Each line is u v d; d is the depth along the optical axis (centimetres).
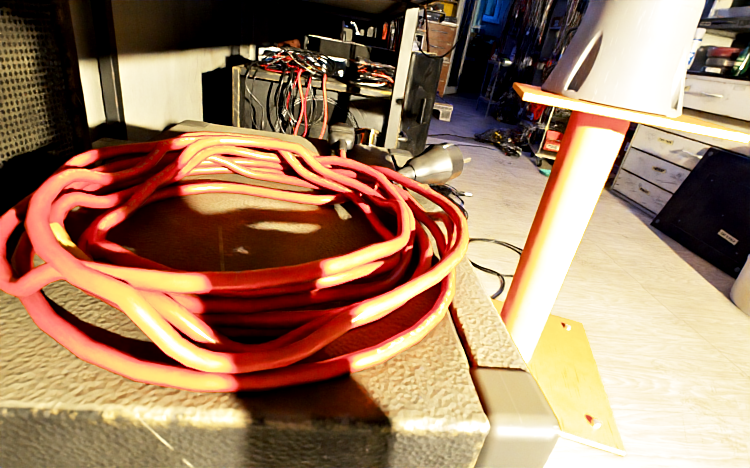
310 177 33.7
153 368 14.5
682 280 160.0
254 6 236.2
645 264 168.5
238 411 14.4
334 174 32.8
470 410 16.1
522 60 462.9
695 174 202.9
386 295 16.9
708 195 192.5
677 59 64.0
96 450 14.2
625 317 127.5
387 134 104.4
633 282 151.2
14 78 35.9
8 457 14.0
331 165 36.7
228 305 16.1
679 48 63.6
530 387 17.6
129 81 110.1
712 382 105.2
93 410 13.6
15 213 21.0
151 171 30.2
